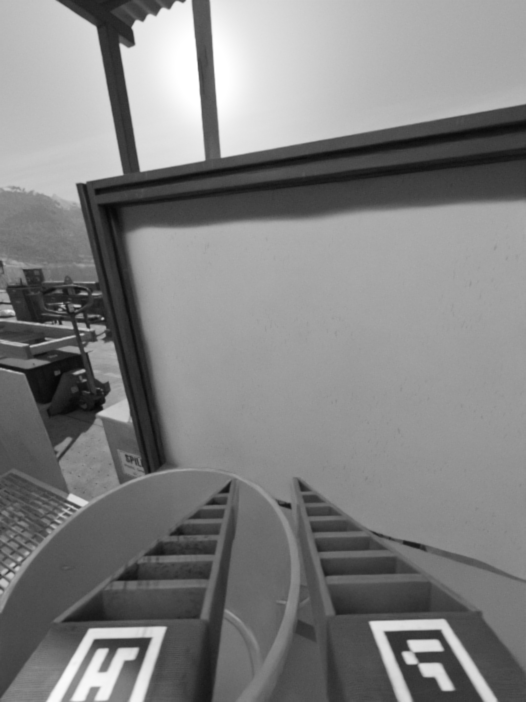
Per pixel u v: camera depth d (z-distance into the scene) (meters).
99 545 0.344
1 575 0.706
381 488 0.522
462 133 0.285
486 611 0.434
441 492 0.485
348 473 0.535
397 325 0.411
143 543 0.389
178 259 0.514
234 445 0.629
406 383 0.436
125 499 0.363
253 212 0.432
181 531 0.108
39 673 0.059
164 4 1.199
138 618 0.080
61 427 2.305
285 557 0.292
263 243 0.444
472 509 0.476
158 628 0.067
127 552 0.375
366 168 0.319
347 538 0.100
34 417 0.841
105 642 0.064
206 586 0.080
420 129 0.291
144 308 0.588
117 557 0.364
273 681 0.200
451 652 0.061
